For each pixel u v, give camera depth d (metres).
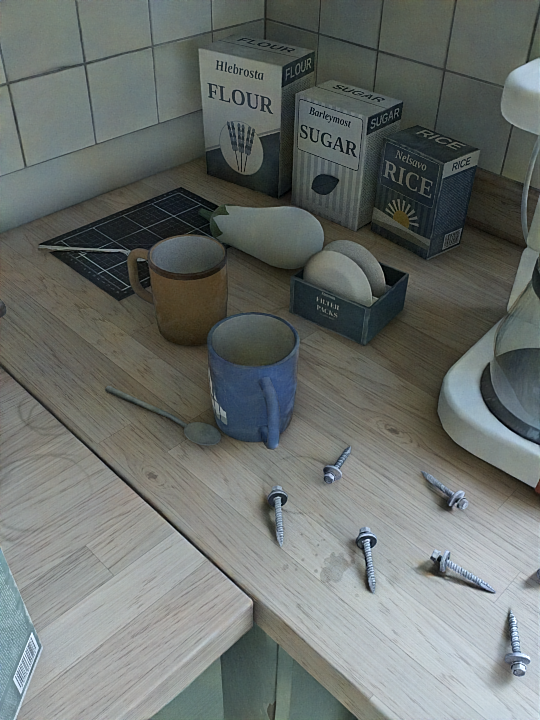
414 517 0.595
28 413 0.683
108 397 0.702
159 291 0.725
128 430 0.668
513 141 0.894
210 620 0.520
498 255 0.922
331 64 1.044
